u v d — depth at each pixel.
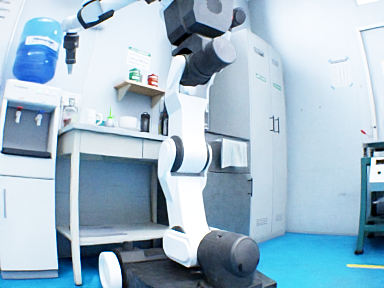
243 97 2.223
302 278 1.225
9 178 1.006
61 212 1.501
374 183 1.383
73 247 1.083
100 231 1.407
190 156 1.037
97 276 1.237
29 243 1.033
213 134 1.832
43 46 1.167
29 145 1.190
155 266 1.023
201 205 1.060
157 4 2.158
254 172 2.138
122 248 1.109
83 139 1.178
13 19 1.291
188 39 1.049
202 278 0.848
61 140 1.313
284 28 2.825
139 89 1.877
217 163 1.837
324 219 2.318
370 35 2.068
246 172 2.061
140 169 1.943
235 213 1.910
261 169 2.213
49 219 1.124
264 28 3.032
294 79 2.709
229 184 1.884
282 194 2.449
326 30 2.437
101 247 1.662
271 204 2.297
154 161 1.869
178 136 1.060
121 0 0.993
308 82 2.586
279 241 2.168
